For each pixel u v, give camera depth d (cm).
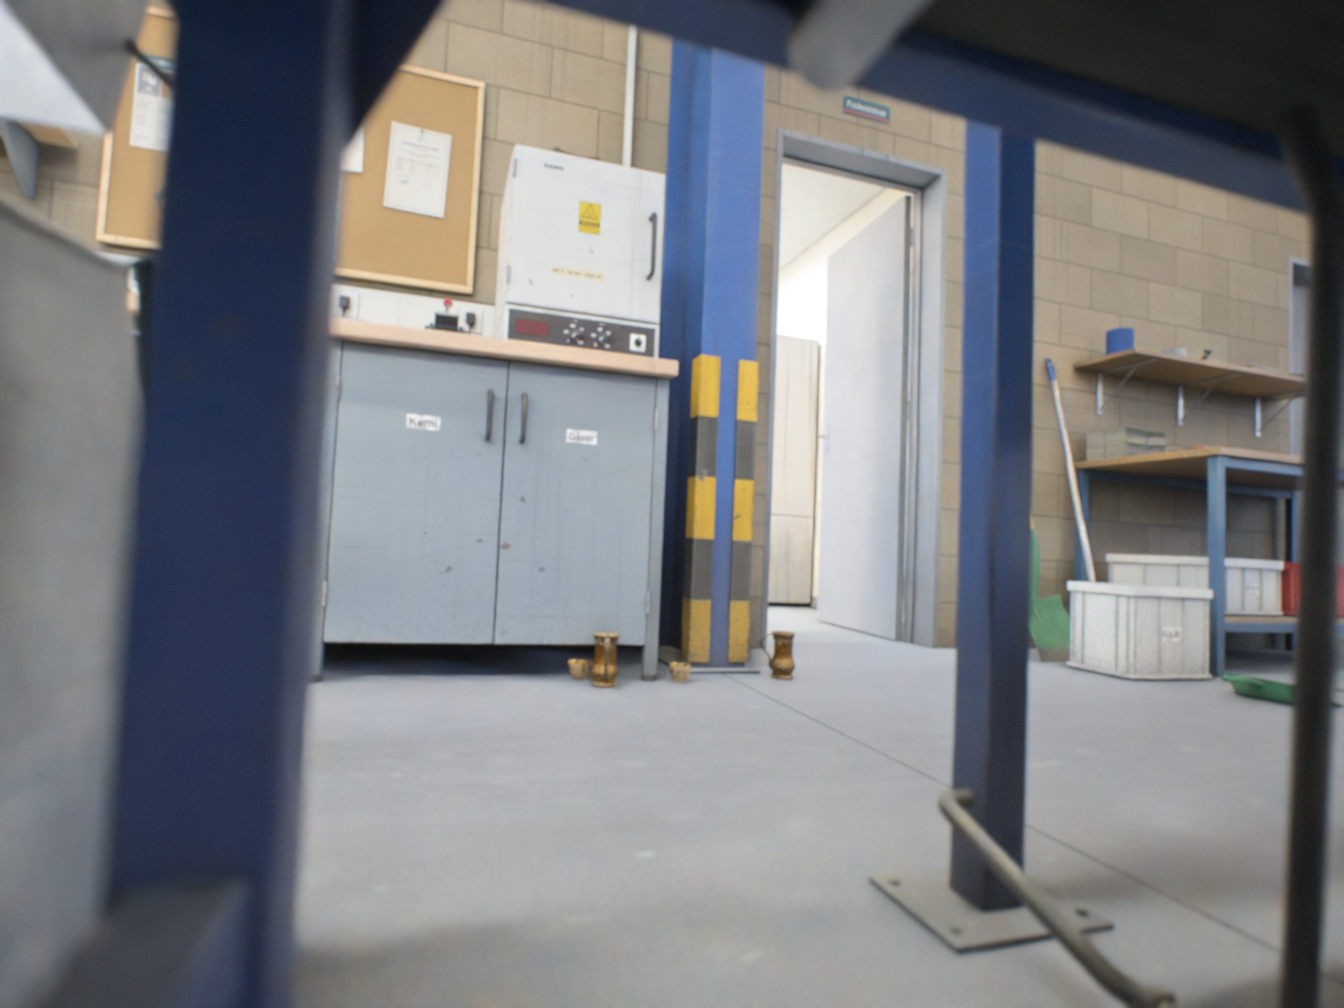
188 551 26.5
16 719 44.6
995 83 48.7
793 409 510.4
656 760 133.7
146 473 26.1
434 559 193.2
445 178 257.6
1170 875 93.5
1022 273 84.2
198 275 26.9
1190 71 48.4
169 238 26.6
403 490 191.4
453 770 122.0
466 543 195.8
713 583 232.9
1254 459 282.8
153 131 230.7
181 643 26.3
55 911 52.1
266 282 27.5
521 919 75.3
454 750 133.3
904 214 345.5
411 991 62.5
